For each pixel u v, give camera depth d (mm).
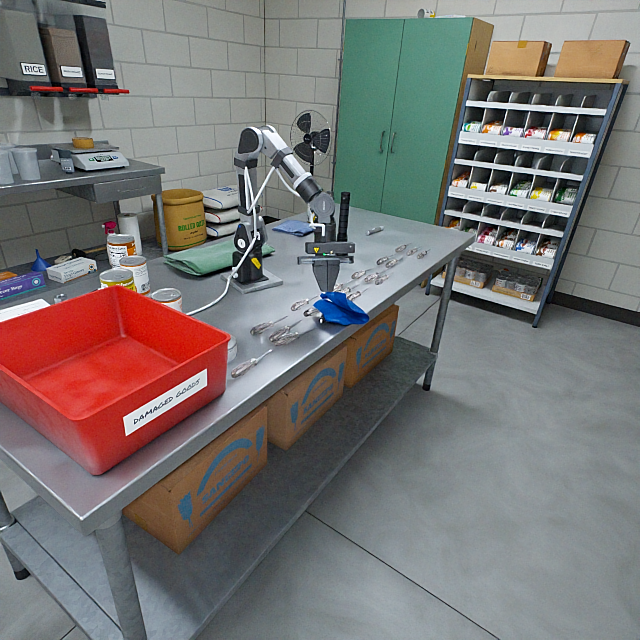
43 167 2639
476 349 2776
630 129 2821
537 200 2776
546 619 1395
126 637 898
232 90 3900
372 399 1897
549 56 2913
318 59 3802
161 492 1154
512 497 1789
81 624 1090
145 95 3270
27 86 2348
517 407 2294
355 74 3219
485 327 3039
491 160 3232
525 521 1696
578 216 3109
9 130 2664
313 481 1495
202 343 903
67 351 962
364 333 1884
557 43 2868
